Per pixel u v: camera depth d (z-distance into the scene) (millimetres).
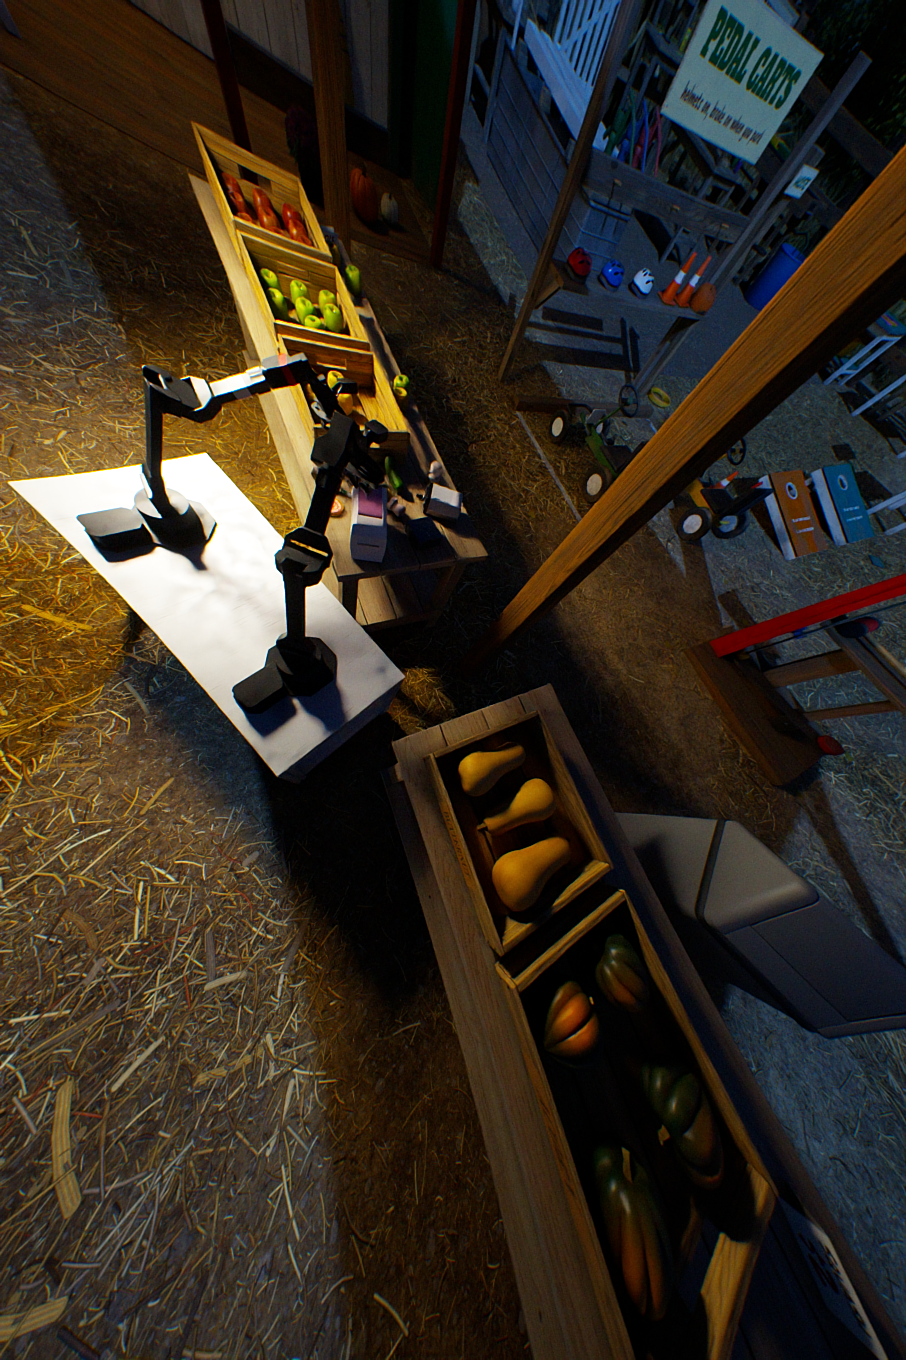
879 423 6145
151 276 2222
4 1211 960
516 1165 1051
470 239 4028
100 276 2093
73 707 1281
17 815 1150
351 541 1013
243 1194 1038
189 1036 1084
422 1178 1139
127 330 2014
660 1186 753
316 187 3133
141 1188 1002
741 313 6392
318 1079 1129
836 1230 840
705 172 5469
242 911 1202
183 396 845
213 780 1313
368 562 1107
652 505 771
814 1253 794
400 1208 1111
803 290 519
